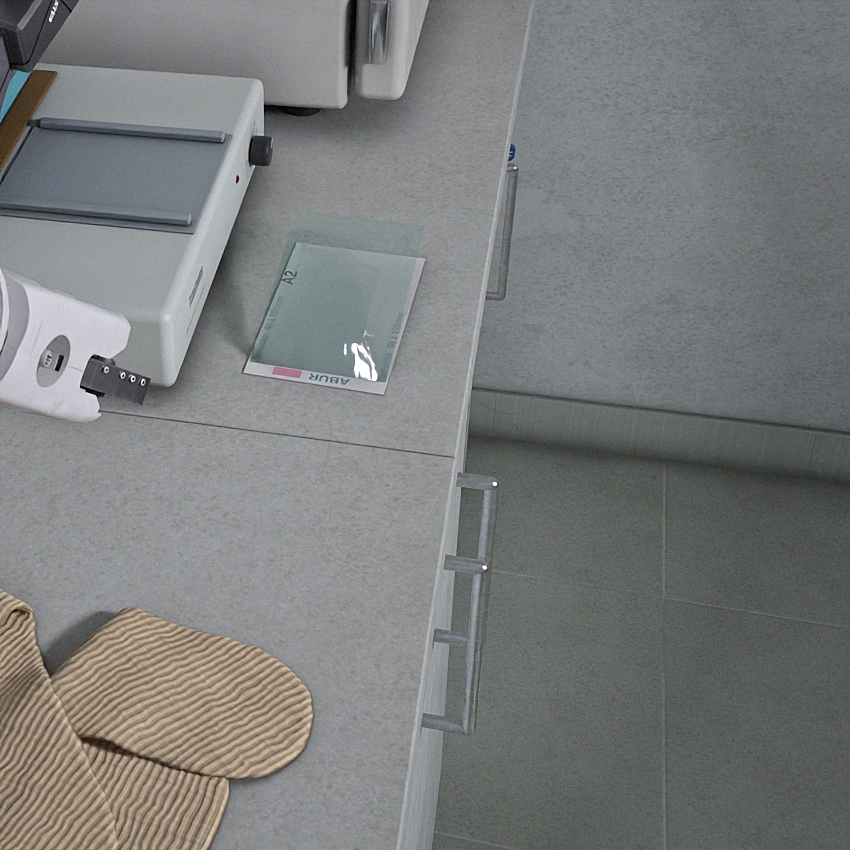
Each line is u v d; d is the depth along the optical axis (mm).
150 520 967
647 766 1879
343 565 927
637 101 1964
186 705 847
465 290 1118
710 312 2109
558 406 2253
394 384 1047
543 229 2102
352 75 1283
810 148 1944
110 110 1208
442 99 1316
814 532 2139
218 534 954
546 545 2150
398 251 1159
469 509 2211
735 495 2198
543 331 2195
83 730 836
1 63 584
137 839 794
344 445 1005
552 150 2031
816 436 2169
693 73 1925
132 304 1019
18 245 1080
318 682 864
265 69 1269
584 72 1960
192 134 1159
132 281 1038
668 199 2030
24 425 1043
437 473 980
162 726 837
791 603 2050
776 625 2025
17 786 819
